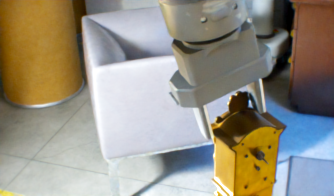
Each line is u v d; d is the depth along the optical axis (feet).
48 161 8.154
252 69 1.657
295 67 8.774
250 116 1.842
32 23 8.979
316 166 7.688
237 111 1.872
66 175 7.786
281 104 9.585
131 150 6.511
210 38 1.486
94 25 7.352
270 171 1.923
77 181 7.636
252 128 1.768
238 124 1.810
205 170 7.772
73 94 10.224
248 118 1.827
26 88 9.650
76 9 13.202
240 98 1.850
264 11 10.243
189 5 1.426
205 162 7.967
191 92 1.617
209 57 1.579
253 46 1.623
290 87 9.027
